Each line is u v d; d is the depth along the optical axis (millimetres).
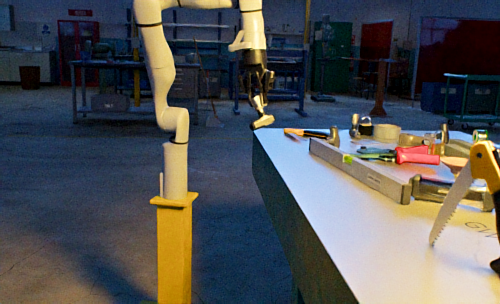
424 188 1163
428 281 771
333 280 845
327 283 884
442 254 874
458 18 9449
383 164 1541
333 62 12579
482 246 916
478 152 811
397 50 12935
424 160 1512
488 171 797
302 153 1661
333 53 12539
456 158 1430
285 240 1312
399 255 864
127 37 12263
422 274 794
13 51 11597
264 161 1742
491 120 7290
